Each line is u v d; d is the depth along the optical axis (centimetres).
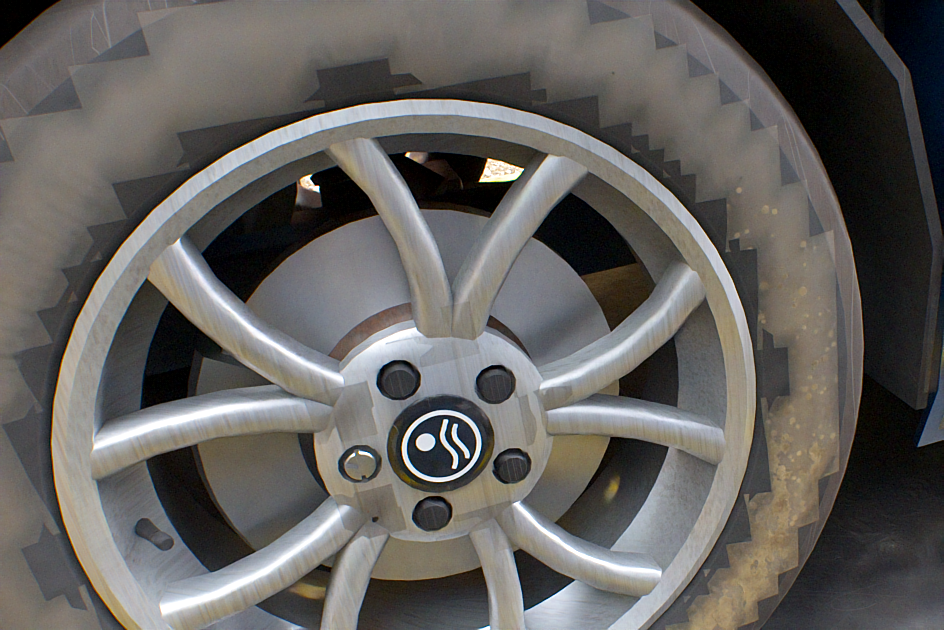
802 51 73.2
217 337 57.5
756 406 71.5
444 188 154.8
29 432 54.7
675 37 57.6
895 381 81.6
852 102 71.1
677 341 73.1
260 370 59.7
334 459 64.3
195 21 49.0
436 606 81.3
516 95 56.3
